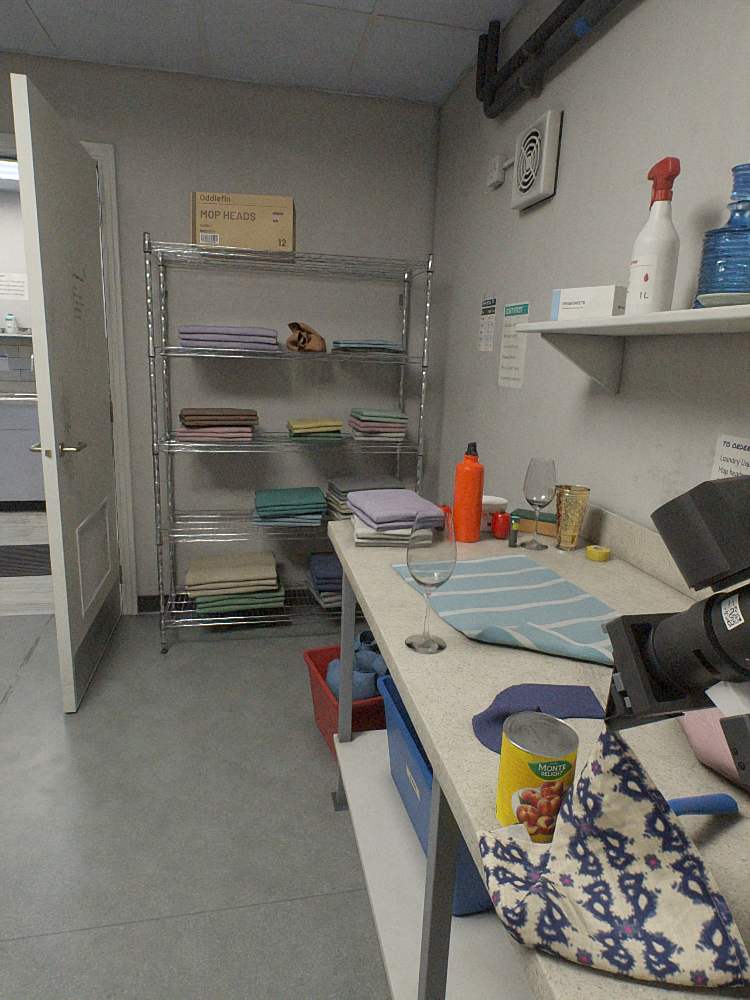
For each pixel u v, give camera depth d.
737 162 1.178
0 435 4.817
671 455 1.367
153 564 3.168
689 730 0.762
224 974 1.379
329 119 2.862
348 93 2.836
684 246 1.322
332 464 3.239
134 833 1.766
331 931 1.492
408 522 1.547
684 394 1.325
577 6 1.660
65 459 2.211
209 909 1.537
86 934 1.460
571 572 1.414
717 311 0.887
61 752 2.101
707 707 0.462
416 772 1.427
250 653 2.834
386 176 2.969
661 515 0.433
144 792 1.929
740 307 0.846
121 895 1.566
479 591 1.265
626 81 1.517
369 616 1.172
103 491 2.797
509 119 2.184
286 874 1.649
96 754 2.098
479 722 0.800
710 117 1.245
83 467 2.455
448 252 2.847
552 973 0.488
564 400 1.823
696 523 0.413
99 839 1.740
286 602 3.357
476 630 1.083
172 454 3.062
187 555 3.193
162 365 2.915
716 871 0.593
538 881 0.569
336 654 2.337
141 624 3.082
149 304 2.460
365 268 2.910
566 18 1.720
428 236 3.073
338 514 2.954
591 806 0.558
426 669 0.951
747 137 1.154
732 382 1.195
